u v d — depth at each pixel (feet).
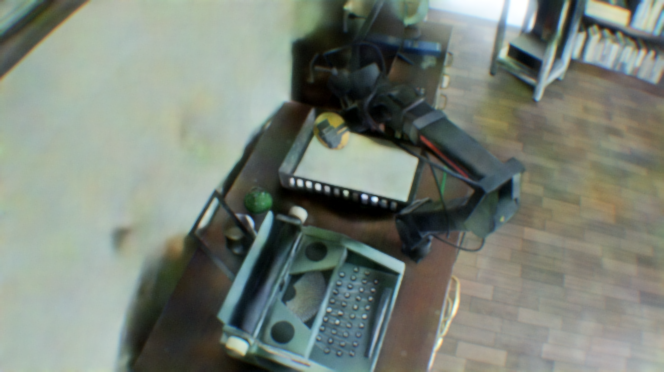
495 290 6.025
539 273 6.138
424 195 3.809
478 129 8.027
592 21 8.929
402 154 4.053
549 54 7.575
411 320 3.114
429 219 2.898
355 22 6.743
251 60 3.850
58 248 2.127
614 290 5.837
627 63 8.509
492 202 2.232
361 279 3.260
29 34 1.558
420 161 4.034
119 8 2.157
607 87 8.832
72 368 2.331
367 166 3.978
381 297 3.162
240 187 3.941
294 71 4.874
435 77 6.393
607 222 6.609
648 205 6.766
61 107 1.957
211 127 3.484
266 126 4.513
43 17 1.607
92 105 2.176
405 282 3.307
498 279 6.130
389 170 3.939
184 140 3.157
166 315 3.186
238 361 2.962
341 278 3.115
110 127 2.364
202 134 3.378
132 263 2.836
